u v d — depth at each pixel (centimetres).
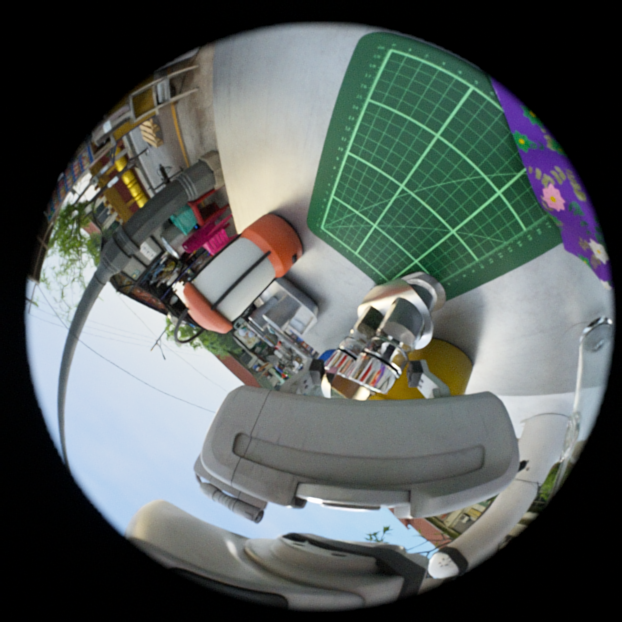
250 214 27.3
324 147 10.5
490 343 14.4
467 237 9.4
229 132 12.6
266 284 25.1
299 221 21.5
